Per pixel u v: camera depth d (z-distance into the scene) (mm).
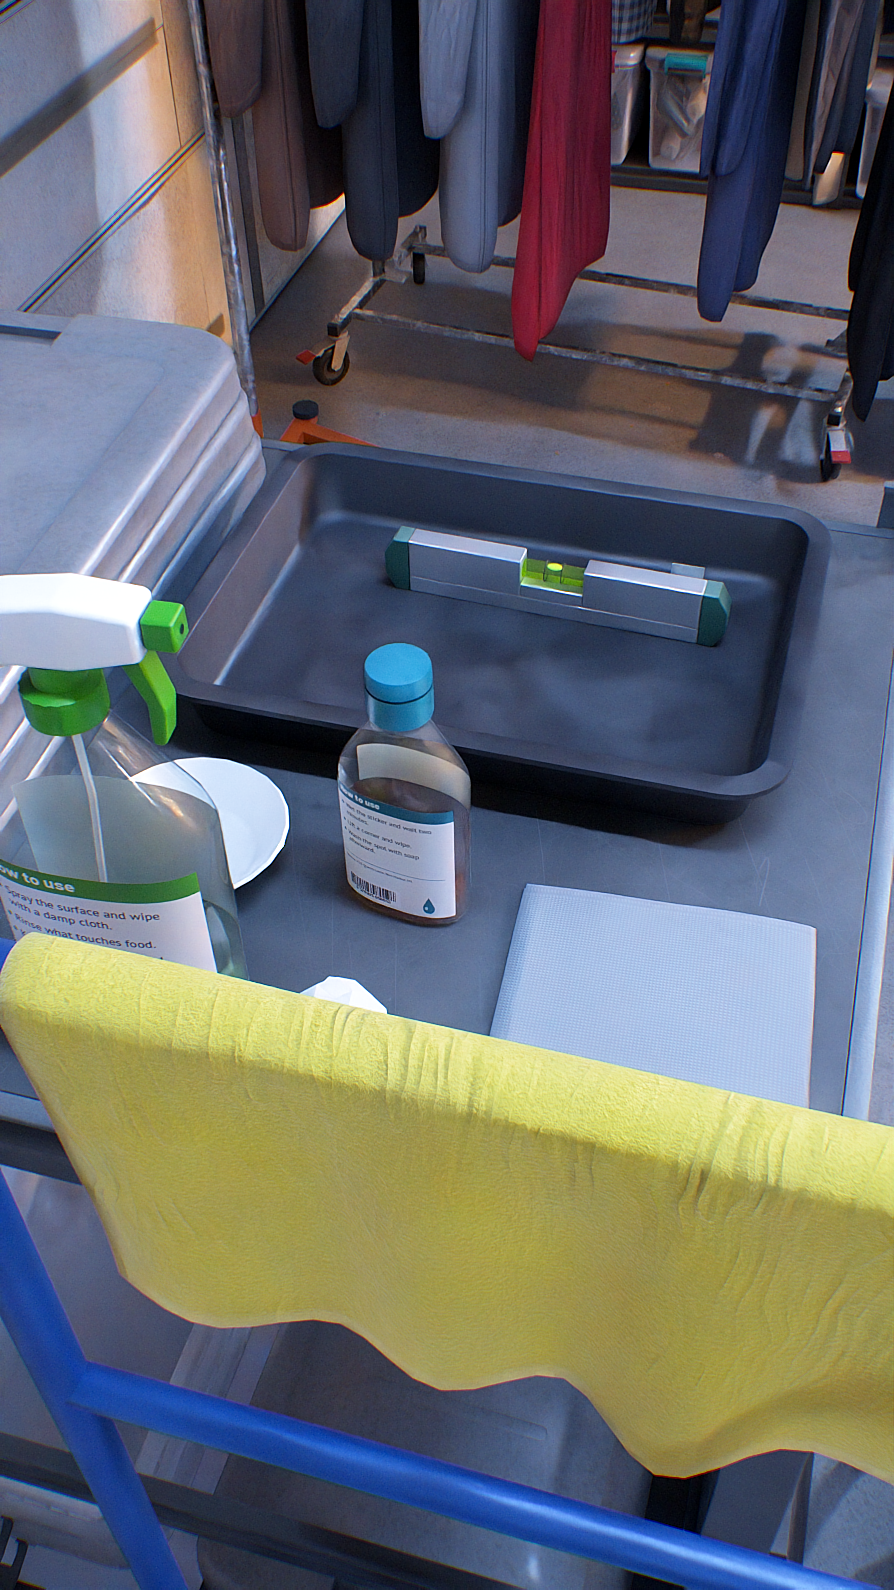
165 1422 671
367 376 3524
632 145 4321
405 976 764
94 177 2802
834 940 778
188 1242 503
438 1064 410
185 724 903
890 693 917
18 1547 1355
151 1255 519
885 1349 444
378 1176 444
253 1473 1341
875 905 795
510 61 2184
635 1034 731
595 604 949
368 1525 1310
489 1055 412
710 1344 443
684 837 832
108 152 2836
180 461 971
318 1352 1422
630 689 916
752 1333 439
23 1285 605
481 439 3321
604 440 3311
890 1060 2131
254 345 3636
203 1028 422
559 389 3471
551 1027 734
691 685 917
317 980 763
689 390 3460
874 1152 388
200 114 3183
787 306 3441
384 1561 1064
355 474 1031
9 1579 1343
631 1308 458
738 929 777
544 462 3251
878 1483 1718
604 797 836
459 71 2014
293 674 929
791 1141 391
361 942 780
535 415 3390
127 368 1025
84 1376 683
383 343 3636
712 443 3297
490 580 962
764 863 817
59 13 2586
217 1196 483
